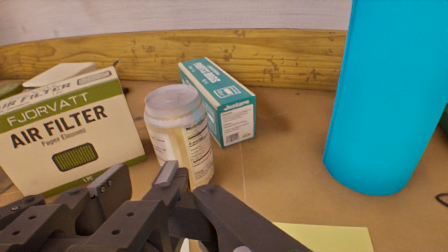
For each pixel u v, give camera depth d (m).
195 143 0.251
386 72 0.195
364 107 0.225
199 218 0.091
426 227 0.230
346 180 0.281
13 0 0.582
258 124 0.408
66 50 0.614
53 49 0.625
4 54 0.698
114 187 0.122
